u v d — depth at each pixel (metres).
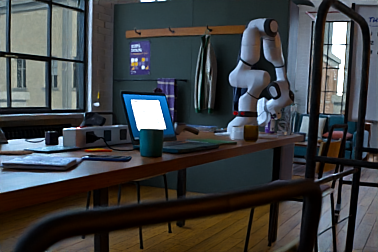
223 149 1.890
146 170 1.371
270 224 3.080
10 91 3.834
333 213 2.756
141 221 0.349
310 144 1.269
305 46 10.069
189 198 0.382
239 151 2.049
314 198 0.526
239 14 4.205
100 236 1.936
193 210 0.378
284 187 0.468
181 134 2.675
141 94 1.861
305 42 10.051
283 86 2.785
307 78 10.177
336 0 1.259
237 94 4.156
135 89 4.828
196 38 4.432
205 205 0.386
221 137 2.558
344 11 1.338
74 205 3.952
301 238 0.557
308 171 1.284
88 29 4.577
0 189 0.917
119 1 4.896
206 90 4.332
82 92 4.697
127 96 1.777
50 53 4.205
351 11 1.376
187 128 2.616
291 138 2.834
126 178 1.281
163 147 1.701
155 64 4.675
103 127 1.845
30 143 1.877
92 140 1.752
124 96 1.761
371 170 7.043
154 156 1.535
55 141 1.839
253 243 3.069
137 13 4.664
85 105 4.751
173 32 4.501
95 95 4.756
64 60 4.389
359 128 1.652
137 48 4.732
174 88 4.542
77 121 4.559
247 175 4.451
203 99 4.362
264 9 4.096
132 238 3.074
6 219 3.402
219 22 4.302
